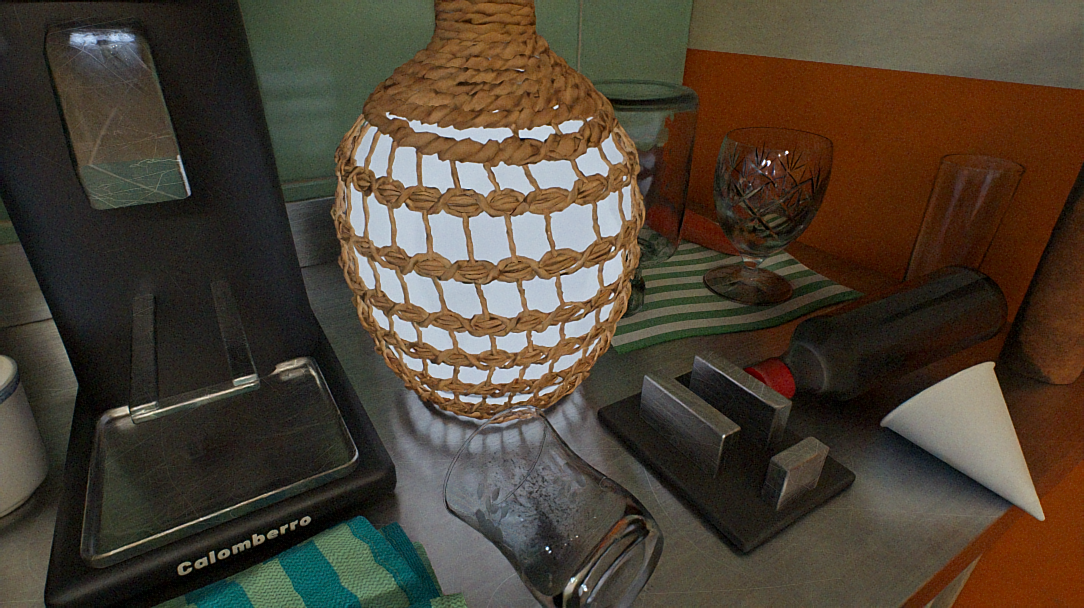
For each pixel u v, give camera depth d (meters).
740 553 0.330
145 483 0.331
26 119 0.301
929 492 0.373
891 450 0.407
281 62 0.574
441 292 0.331
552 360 0.376
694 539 0.338
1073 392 0.470
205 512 0.313
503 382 0.384
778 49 0.720
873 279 0.656
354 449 0.348
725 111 0.812
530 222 0.321
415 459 0.394
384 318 0.380
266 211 0.391
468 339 0.355
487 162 0.308
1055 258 0.452
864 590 0.310
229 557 0.315
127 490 0.326
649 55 0.809
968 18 0.545
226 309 0.346
